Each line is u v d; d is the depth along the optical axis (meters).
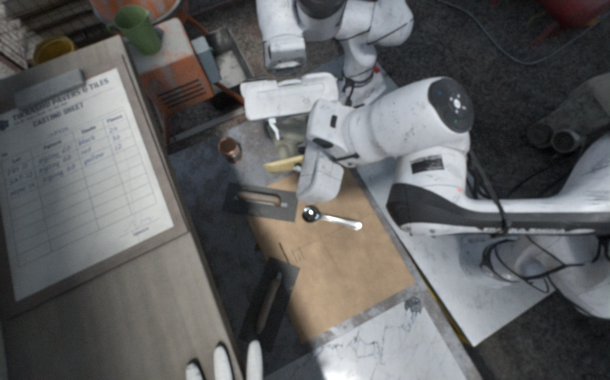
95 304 0.314
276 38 0.514
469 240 0.940
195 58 1.122
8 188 0.358
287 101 0.548
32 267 0.325
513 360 1.460
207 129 1.957
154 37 1.042
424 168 0.356
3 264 0.328
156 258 0.328
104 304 0.314
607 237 0.563
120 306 0.313
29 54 2.064
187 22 2.278
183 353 0.296
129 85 0.403
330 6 0.445
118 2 1.180
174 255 0.329
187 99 1.294
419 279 0.807
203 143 0.969
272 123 0.558
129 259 0.325
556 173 1.772
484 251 0.823
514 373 1.442
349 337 0.764
